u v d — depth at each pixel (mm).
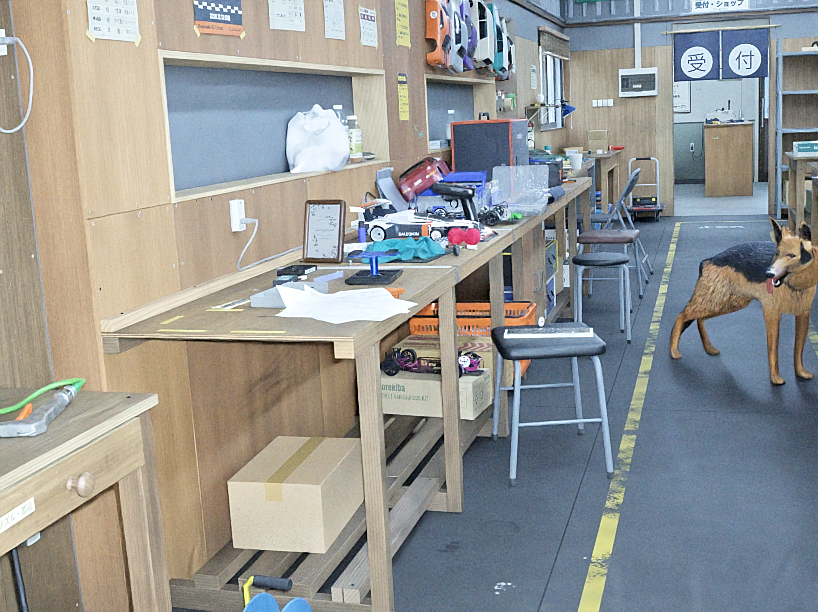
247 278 2950
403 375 3790
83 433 1384
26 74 2211
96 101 2263
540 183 5726
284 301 2422
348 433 3590
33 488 1280
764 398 4064
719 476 3246
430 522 3012
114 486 2358
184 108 2933
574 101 10862
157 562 1595
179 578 2630
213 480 2815
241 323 2300
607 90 10739
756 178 14693
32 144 2241
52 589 2345
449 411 3019
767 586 2487
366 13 4062
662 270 7329
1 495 1220
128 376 2397
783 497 3041
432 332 4259
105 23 2289
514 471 3266
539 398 4247
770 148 10373
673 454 3477
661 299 6243
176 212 2614
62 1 2151
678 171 14997
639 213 10893
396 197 4255
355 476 2866
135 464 1513
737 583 2514
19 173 2231
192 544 2698
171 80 2860
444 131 5847
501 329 3540
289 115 3675
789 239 3971
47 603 2326
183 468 2652
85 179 2225
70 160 2220
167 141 2559
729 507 2992
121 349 2288
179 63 2807
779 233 4024
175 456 2612
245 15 2997
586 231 6207
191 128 2974
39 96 2212
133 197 2415
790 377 4347
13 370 2214
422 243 3231
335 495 2684
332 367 3712
